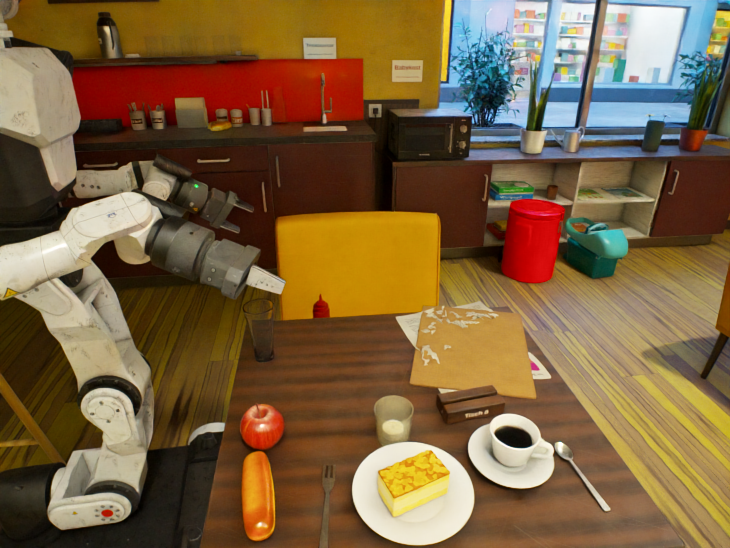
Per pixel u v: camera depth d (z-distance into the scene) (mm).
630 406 1985
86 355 1051
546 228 2837
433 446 803
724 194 3337
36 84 783
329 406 920
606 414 1943
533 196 3355
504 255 3090
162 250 717
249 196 2696
